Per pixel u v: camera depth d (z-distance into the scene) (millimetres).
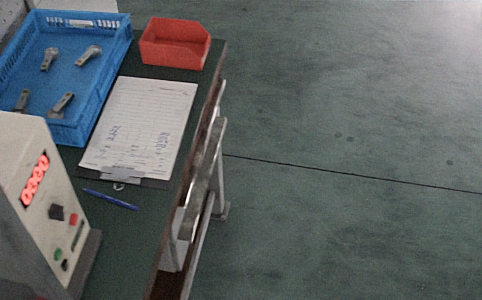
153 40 1444
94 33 1452
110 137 1229
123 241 1058
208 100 1326
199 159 1261
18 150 747
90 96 1220
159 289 1656
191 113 1276
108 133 1237
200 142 1294
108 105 1295
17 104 1264
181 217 1309
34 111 1272
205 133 1312
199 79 1355
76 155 1200
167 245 1287
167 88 1330
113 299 977
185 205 1179
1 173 720
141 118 1266
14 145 753
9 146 752
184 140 1227
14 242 708
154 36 1447
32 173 776
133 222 1087
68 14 1411
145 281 1002
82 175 1160
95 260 1030
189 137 1233
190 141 1225
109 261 1029
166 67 1385
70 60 1391
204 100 1308
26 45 1408
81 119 1174
